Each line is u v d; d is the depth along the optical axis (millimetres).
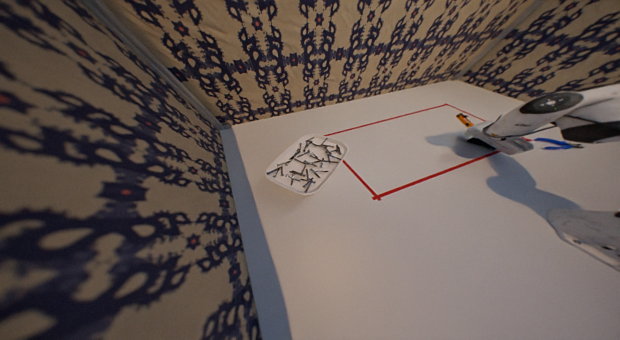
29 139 119
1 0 147
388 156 514
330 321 260
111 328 110
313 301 277
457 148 535
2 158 103
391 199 409
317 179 350
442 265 310
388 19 461
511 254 321
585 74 582
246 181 454
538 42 636
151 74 341
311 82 581
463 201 402
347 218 376
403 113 690
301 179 344
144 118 250
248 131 617
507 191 420
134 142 208
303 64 501
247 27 363
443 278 296
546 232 349
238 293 250
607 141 278
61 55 175
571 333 247
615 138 267
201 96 481
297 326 256
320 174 359
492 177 451
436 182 442
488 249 328
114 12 277
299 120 664
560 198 404
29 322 84
